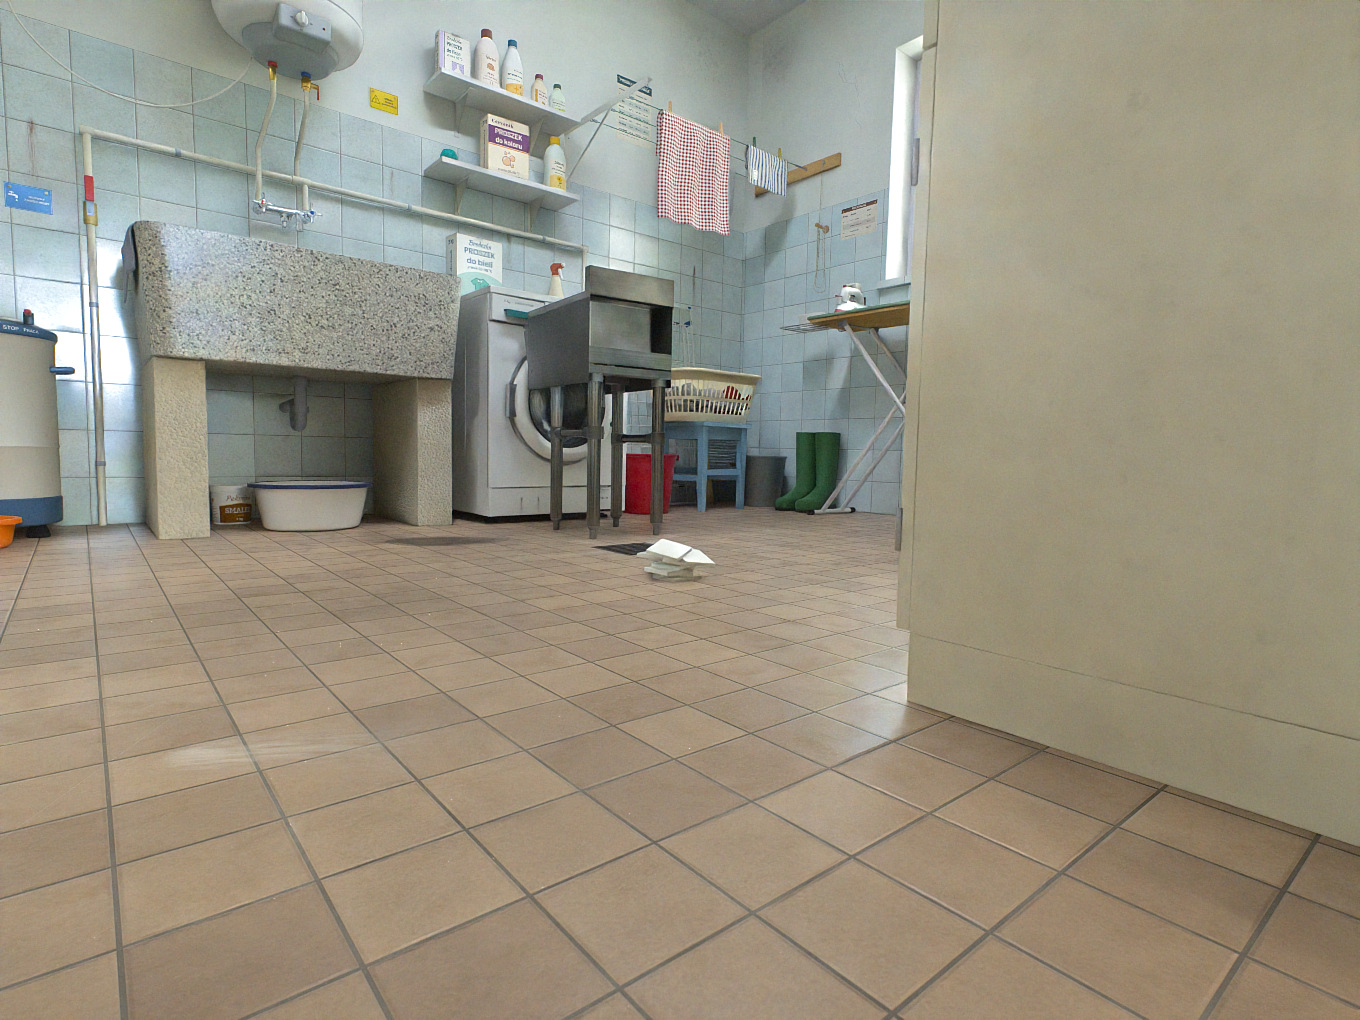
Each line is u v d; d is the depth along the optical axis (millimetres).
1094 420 669
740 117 4017
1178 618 623
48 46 2202
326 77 2684
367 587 1418
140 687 825
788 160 3821
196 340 2003
